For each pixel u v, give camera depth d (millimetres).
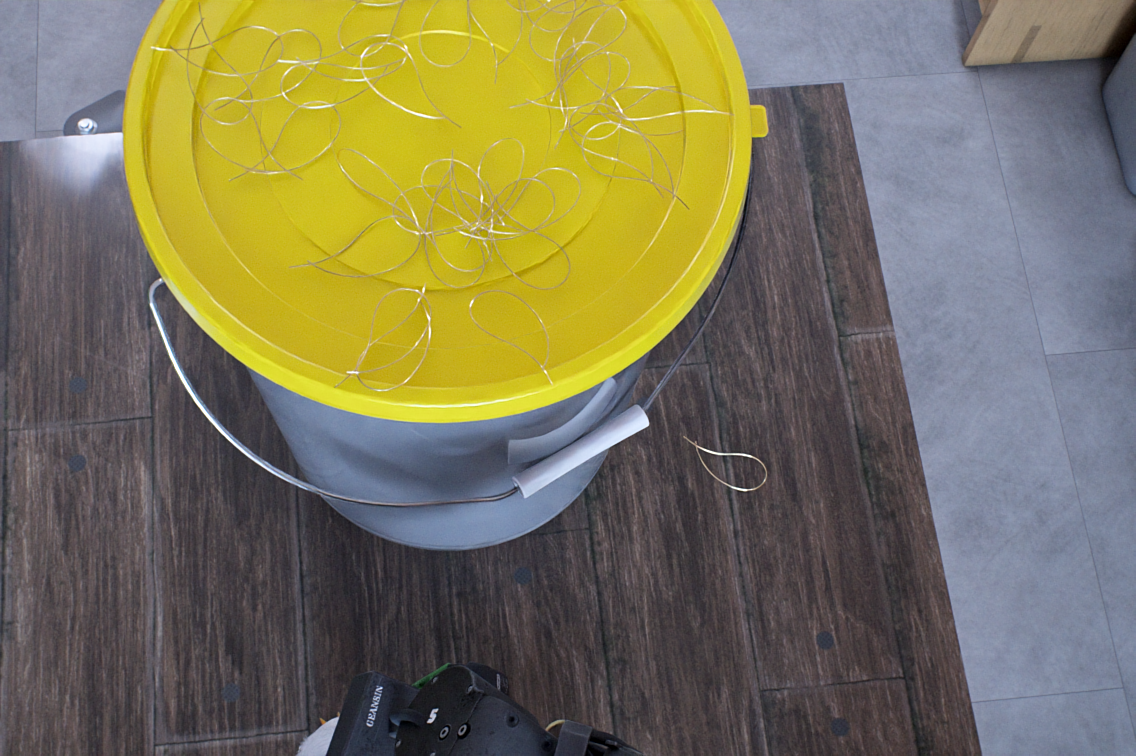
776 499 1128
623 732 1061
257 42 820
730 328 1177
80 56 2280
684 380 1159
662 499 1124
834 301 1189
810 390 1161
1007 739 1969
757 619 1094
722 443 1142
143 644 1068
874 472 1139
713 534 1116
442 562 1099
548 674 1073
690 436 1143
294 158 793
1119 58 2361
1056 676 2002
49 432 1122
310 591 1087
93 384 1137
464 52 823
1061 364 2167
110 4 2315
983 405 2139
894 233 2232
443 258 773
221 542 1097
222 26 815
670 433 1143
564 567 1102
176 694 1056
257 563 1093
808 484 1133
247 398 1138
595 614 1090
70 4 2312
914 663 1087
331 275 772
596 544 1109
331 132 801
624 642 1084
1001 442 2119
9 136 2225
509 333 764
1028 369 2162
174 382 1140
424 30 825
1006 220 2248
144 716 1050
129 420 1128
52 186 1195
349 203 785
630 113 814
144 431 1125
